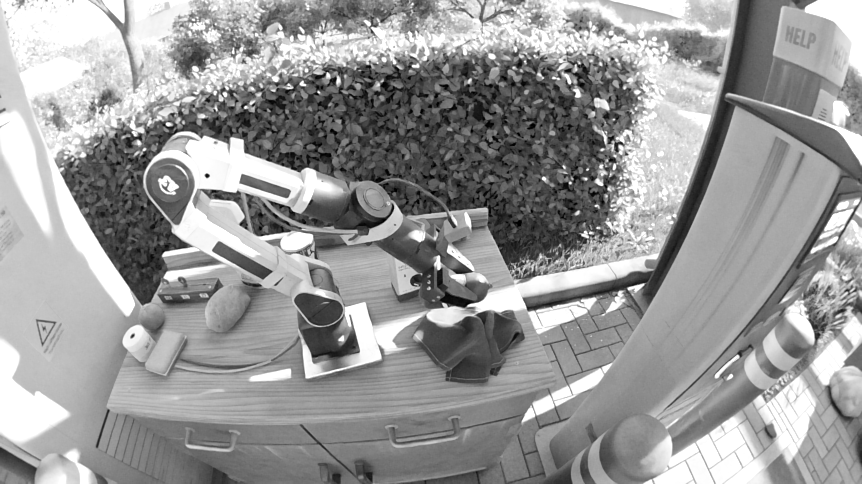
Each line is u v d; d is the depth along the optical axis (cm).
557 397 128.7
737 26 71.4
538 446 111.8
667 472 91.8
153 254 174.4
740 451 87.0
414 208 173.6
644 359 58.2
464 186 172.8
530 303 168.7
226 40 760.8
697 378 44.4
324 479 68.0
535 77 136.1
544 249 189.4
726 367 46.9
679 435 78.9
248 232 41.3
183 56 746.9
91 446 45.0
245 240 39.1
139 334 52.0
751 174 30.2
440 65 134.6
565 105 147.1
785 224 25.6
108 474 46.5
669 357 50.4
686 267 45.8
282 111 132.1
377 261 76.4
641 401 58.4
